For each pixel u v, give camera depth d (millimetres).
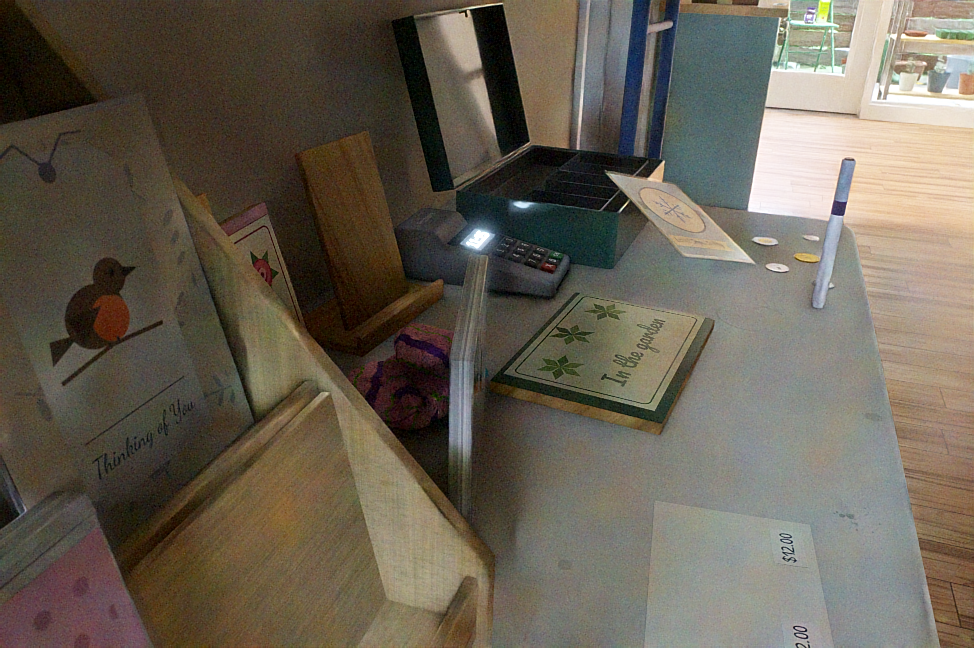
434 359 549
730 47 2616
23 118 340
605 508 487
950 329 2499
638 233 941
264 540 303
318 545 336
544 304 759
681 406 597
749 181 2763
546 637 395
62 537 208
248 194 678
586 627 402
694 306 763
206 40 597
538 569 438
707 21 2608
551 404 589
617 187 956
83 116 283
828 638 399
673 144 2797
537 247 813
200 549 272
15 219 257
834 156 4557
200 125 606
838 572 442
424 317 726
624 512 484
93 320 283
